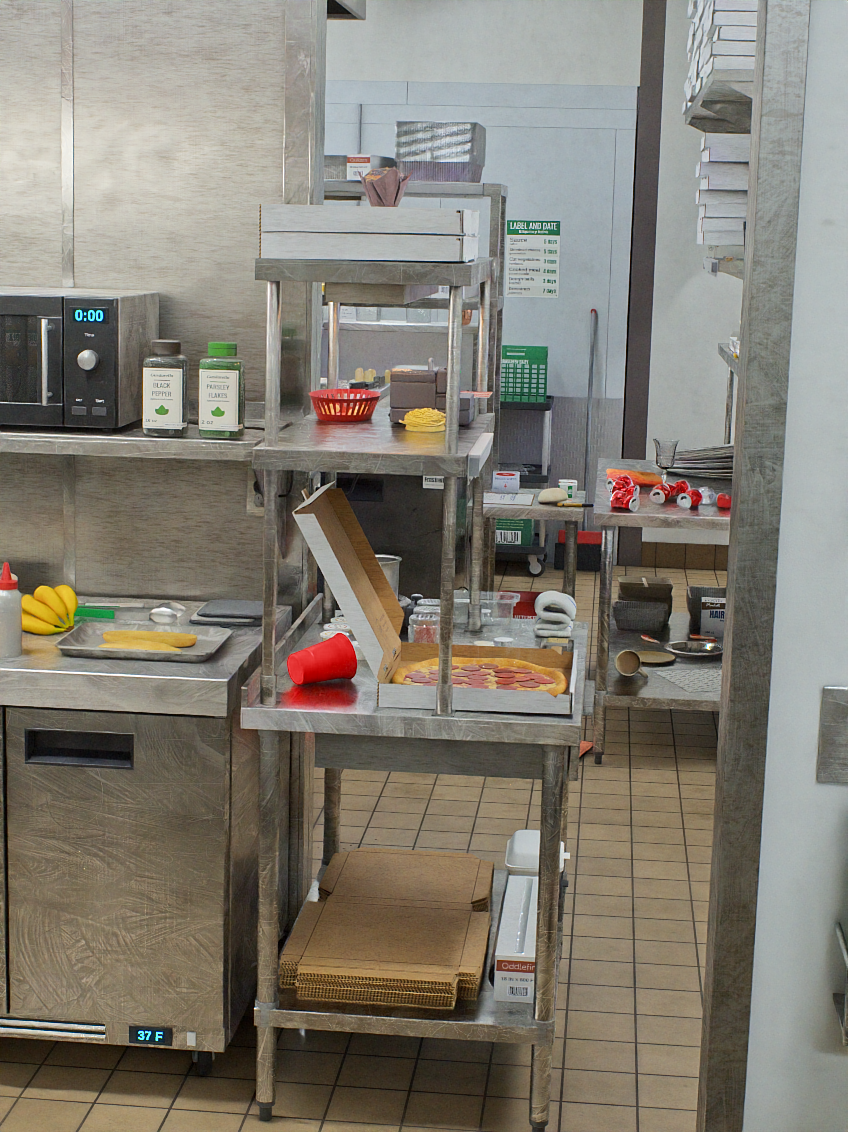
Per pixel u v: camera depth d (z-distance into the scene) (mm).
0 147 4358
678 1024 4342
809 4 2037
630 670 6691
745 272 2199
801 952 2233
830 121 2069
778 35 2046
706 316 9980
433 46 9886
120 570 4501
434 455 3520
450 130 7371
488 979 3847
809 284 2101
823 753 2184
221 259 4350
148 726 3740
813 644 2169
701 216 7113
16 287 4320
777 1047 2256
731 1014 2241
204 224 4340
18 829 3806
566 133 9893
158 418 3976
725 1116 2264
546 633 4326
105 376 3990
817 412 2124
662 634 7367
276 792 3698
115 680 3733
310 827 4658
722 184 6842
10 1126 3769
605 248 9973
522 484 10230
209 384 3959
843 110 2065
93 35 4292
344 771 6279
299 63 4243
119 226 4361
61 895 3821
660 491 6484
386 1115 3860
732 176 6838
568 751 3868
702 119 9169
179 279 4368
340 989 3805
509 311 10081
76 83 4315
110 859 3797
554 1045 4213
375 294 3539
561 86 9856
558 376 10114
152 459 4447
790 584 2160
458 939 4009
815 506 2142
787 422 2129
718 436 10082
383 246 3469
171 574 4490
